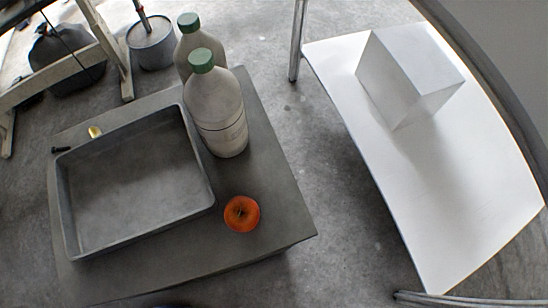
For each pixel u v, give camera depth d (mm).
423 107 903
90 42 1270
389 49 860
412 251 854
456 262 830
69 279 423
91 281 424
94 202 480
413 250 856
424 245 860
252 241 460
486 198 918
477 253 836
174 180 498
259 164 514
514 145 1011
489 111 1081
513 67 279
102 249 404
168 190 491
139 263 442
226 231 467
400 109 921
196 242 459
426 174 962
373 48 934
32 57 1081
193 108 366
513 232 856
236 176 505
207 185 447
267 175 506
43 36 1089
